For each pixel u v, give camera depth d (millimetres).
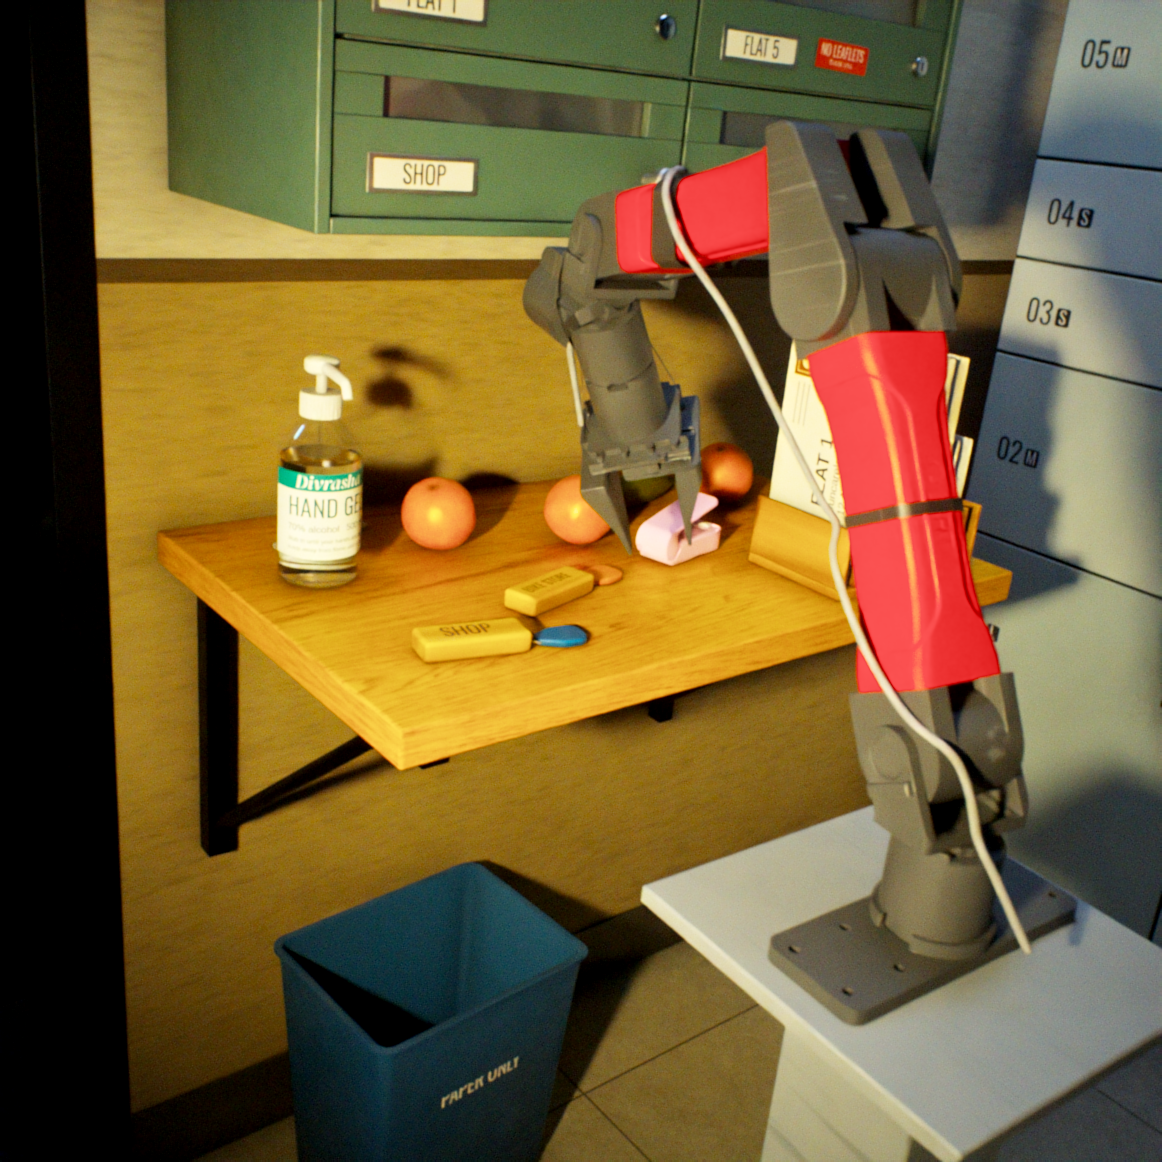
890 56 1199
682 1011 1786
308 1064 1371
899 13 1203
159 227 1095
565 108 1004
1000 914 737
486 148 959
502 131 963
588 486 1001
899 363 685
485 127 952
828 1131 745
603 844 1747
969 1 1647
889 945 699
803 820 2044
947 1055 634
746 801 1927
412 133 917
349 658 960
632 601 1126
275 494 1251
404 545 1207
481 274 1316
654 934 1885
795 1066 761
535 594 1071
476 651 977
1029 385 1804
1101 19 1645
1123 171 1651
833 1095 737
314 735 1378
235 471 1215
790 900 748
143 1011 1356
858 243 681
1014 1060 635
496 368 1368
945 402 702
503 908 1501
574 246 911
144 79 1047
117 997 1327
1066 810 1857
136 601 1196
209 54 982
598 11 981
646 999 1803
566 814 1679
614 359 937
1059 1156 1596
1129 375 1685
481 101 955
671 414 1001
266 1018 1468
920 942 692
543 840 1667
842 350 693
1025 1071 629
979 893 684
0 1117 1457
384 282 1249
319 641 984
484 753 1547
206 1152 1473
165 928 1339
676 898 739
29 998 1431
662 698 1682
